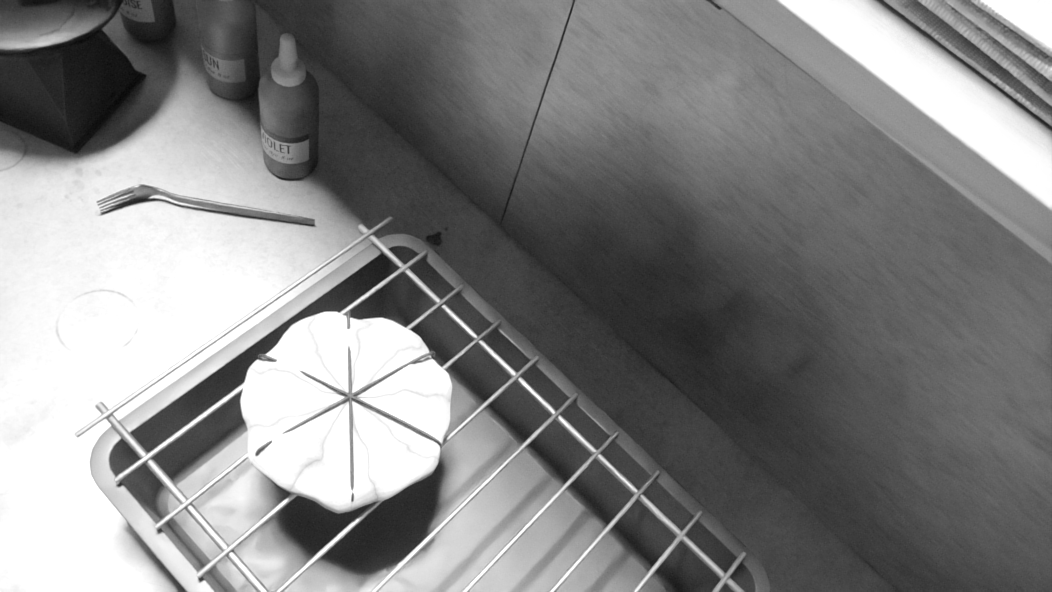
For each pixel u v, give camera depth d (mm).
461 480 763
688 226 716
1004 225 309
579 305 889
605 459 682
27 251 786
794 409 757
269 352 637
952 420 640
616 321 869
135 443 609
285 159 857
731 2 333
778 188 627
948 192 536
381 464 599
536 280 893
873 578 807
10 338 743
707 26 588
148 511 614
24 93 815
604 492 749
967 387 613
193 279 809
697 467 825
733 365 781
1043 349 553
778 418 780
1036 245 305
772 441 806
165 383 753
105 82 863
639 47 640
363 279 746
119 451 621
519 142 809
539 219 859
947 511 699
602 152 736
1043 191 295
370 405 619
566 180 793
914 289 595
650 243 762
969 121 306
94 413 727
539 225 865
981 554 701
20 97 821
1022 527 653
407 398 631
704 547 694
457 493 757
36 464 696
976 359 593
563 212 825
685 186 691
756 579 665
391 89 909
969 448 644
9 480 686
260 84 799
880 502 750
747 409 804
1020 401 588
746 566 670
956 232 548
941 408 641
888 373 657
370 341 645
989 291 556
